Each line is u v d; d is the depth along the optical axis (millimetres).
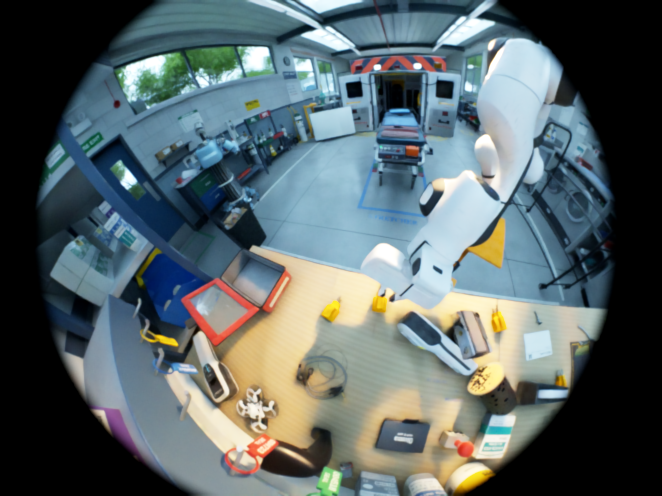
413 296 302
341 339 353
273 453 107
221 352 363
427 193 269
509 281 906
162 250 351
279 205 2316
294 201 2296
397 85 4913
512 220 1262
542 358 134
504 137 139
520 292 804
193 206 2229
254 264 561
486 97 127
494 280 971
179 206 2035
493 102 119
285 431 213
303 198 2297
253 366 332
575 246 590
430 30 2081
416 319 287
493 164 332
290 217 2070
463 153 2479
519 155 134
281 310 433
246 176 2805
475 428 121
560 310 167
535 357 148
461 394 190
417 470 99
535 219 1144
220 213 2640
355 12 1585
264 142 3200
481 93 135
